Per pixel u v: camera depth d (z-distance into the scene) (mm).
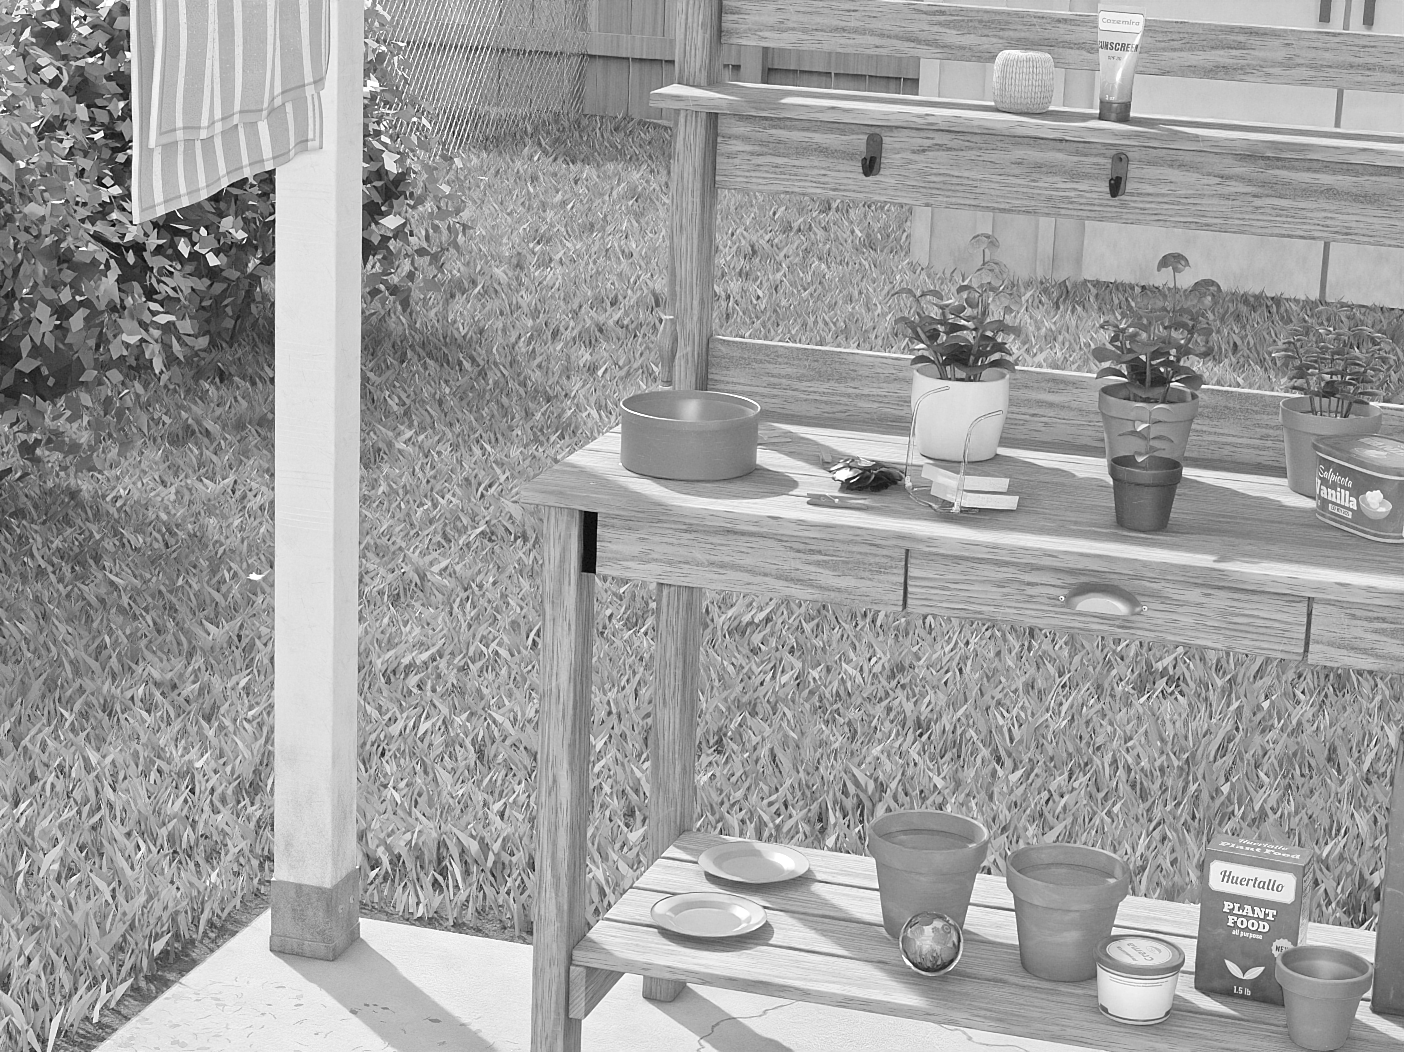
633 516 3642
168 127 2987
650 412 3856
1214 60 3828
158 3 2943
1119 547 3508
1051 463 3886
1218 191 3865
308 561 4278
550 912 3832
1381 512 3557
